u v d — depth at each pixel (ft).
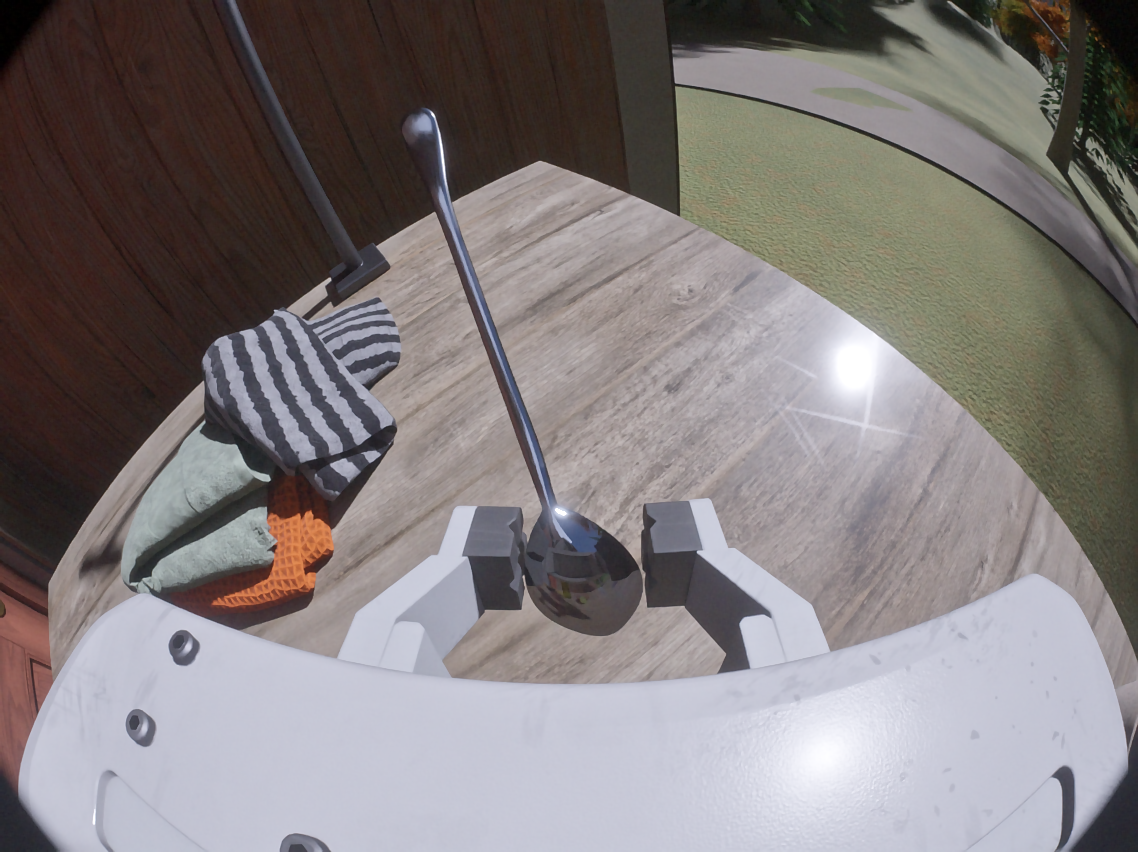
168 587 0.557
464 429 0.863
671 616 0.601
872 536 0.590
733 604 0.221
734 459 0.724
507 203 1.375
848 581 0.562
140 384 1.600
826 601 0.556
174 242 1.373
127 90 0.659
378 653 0.184
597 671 0.574
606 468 0.761
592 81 2.278
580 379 0.881
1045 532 0.454
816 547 0.608
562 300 1.026
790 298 0.913
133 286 1.304
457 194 2.356
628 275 1.039
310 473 0.726
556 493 0.752
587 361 0.904
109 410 1.482
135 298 1.347
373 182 1.973
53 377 1.065
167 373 1.715
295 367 0.824
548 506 0.283
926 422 0.672
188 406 1.159
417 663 0.184
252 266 1.790
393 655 0.183
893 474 0.637
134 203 1.072
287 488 0.742
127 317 1.356
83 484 1.463
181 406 1.174
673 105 2.832
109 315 1.256
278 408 0.723
